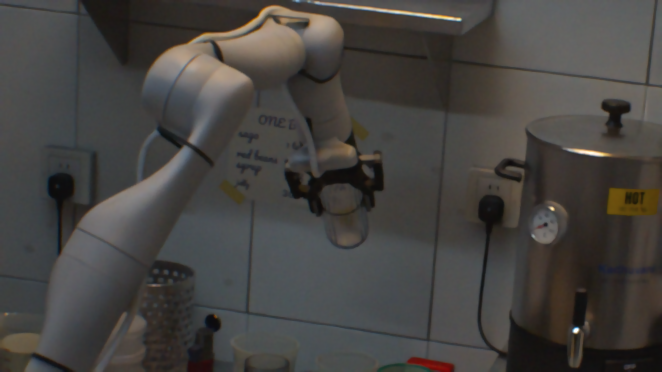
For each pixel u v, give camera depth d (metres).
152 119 2.755
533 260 2.364
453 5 2.499
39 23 2.751
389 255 2.734
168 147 2.761
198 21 2.699
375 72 2.665
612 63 2.590
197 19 2.699
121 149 2.778
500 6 2.602
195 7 2.695
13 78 2.783
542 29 2.598
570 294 2.334
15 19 2.758
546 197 2.329
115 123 2.769
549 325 2.359
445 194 2.692
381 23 2.413
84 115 2.775
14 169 2.822
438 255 2.718
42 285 2.865
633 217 2.301
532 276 2.370
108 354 1.888
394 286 2.745
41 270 2.858
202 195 2.770
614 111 2.359
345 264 2.752
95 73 2.754
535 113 2.633
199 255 2.797
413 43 2.642
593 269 2.318
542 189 2.334
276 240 2.765
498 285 2.712
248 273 2.789
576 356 2.288
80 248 1.869
